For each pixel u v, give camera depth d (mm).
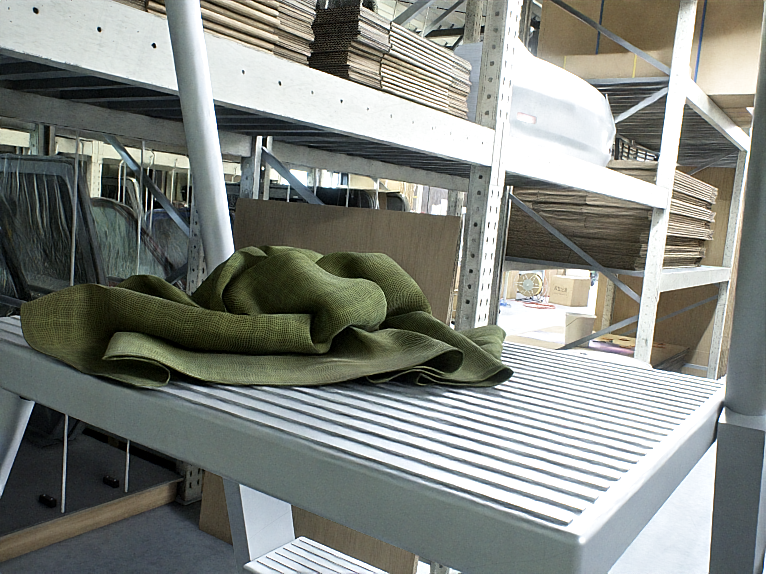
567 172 2762
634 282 7085
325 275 406
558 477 238
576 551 194
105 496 2822
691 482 3955
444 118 1943
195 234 3068
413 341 384
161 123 2436
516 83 2762
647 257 4227
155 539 2760
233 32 1406
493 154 2210
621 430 297
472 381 349
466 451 256
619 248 4468
